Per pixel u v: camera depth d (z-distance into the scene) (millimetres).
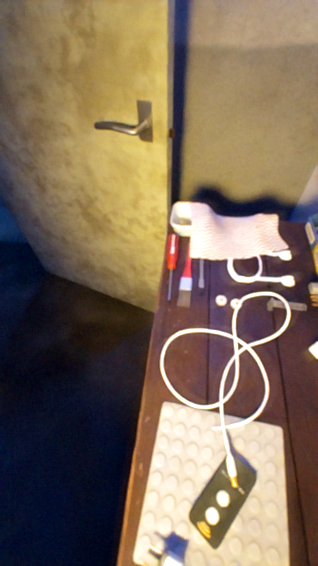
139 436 427
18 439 1136
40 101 718
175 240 644
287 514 368
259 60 726
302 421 435
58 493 1026
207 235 648
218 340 522
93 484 1040
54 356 1350
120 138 705
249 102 811
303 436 423
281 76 749
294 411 444
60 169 893
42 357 1348
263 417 440
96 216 1015
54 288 1600
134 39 519
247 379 476
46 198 1058
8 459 1094
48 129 781
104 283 1453
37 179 987
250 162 968
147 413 447
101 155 775
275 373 482
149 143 681
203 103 828
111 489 1030
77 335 1417
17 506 1006
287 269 622
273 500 374
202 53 728
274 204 1105
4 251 1787
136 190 826
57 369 1311
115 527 966
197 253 640
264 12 650
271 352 505
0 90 745
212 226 661
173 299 579
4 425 1168
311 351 501
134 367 1311
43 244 1391
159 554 345
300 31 670
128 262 1179
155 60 532
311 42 684
